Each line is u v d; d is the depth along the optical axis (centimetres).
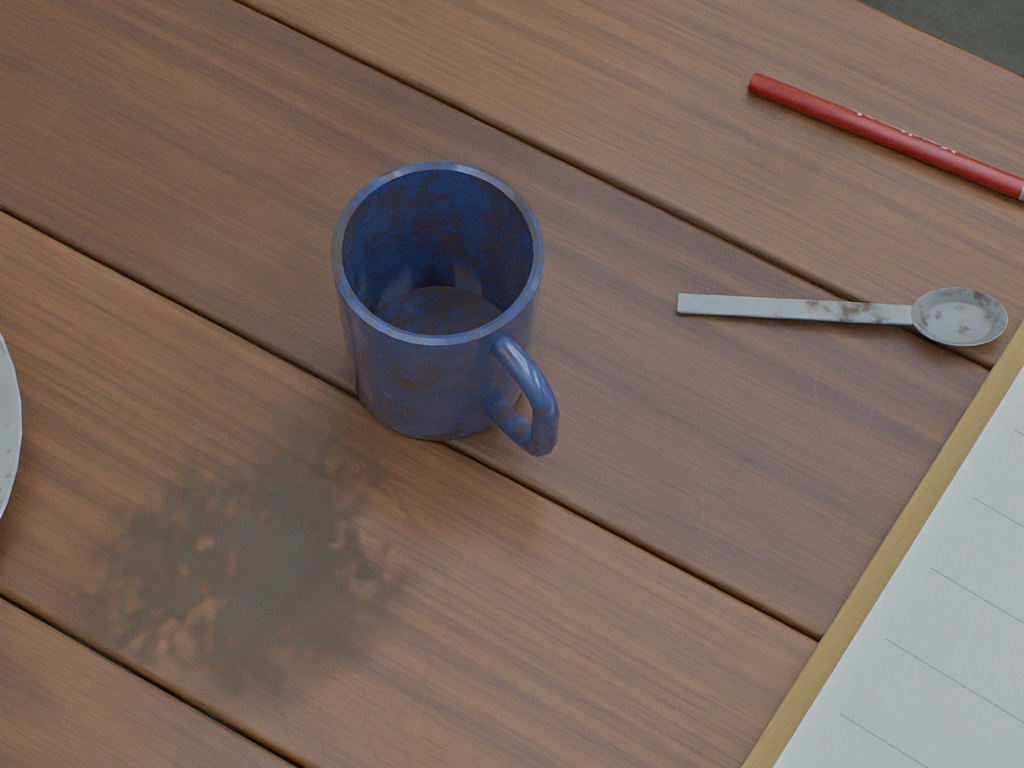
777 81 92.6
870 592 82.5
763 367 87.2
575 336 87.7
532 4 95.1
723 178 91.2
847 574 83.2
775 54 94.2
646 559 83.3
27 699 80.2
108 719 79.9
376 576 82.7
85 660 81.0
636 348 87.5
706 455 85.4
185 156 91.2
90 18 94.3
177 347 87.0
